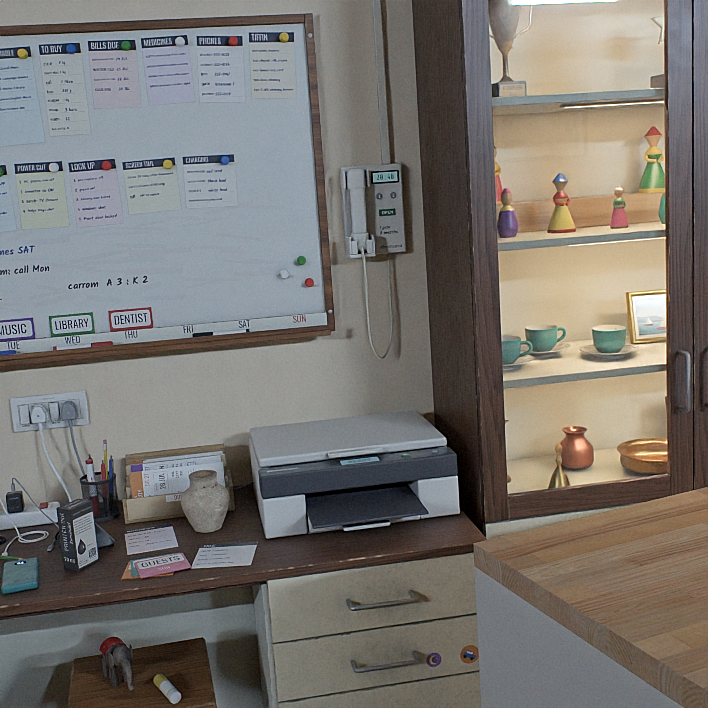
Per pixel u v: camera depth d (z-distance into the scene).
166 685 1.974
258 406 2.370
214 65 2.202
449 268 2.171
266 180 2.268
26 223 2.189
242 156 2.249
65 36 2.137
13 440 2.279
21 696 2.381
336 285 2.353
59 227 2.204
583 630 1.216
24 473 2.297
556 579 1.313
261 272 2.303
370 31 2.264
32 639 2.362
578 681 1.242
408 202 2.349
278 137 2.256
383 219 2.317
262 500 1.996
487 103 1.938
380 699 1.956
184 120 2.212
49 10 2.133
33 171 2.173
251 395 2.362
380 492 2.102
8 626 2.346
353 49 2.264
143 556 1.972
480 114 1.939
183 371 2.323
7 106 2.140
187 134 2.219
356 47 2.264
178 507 2.186
